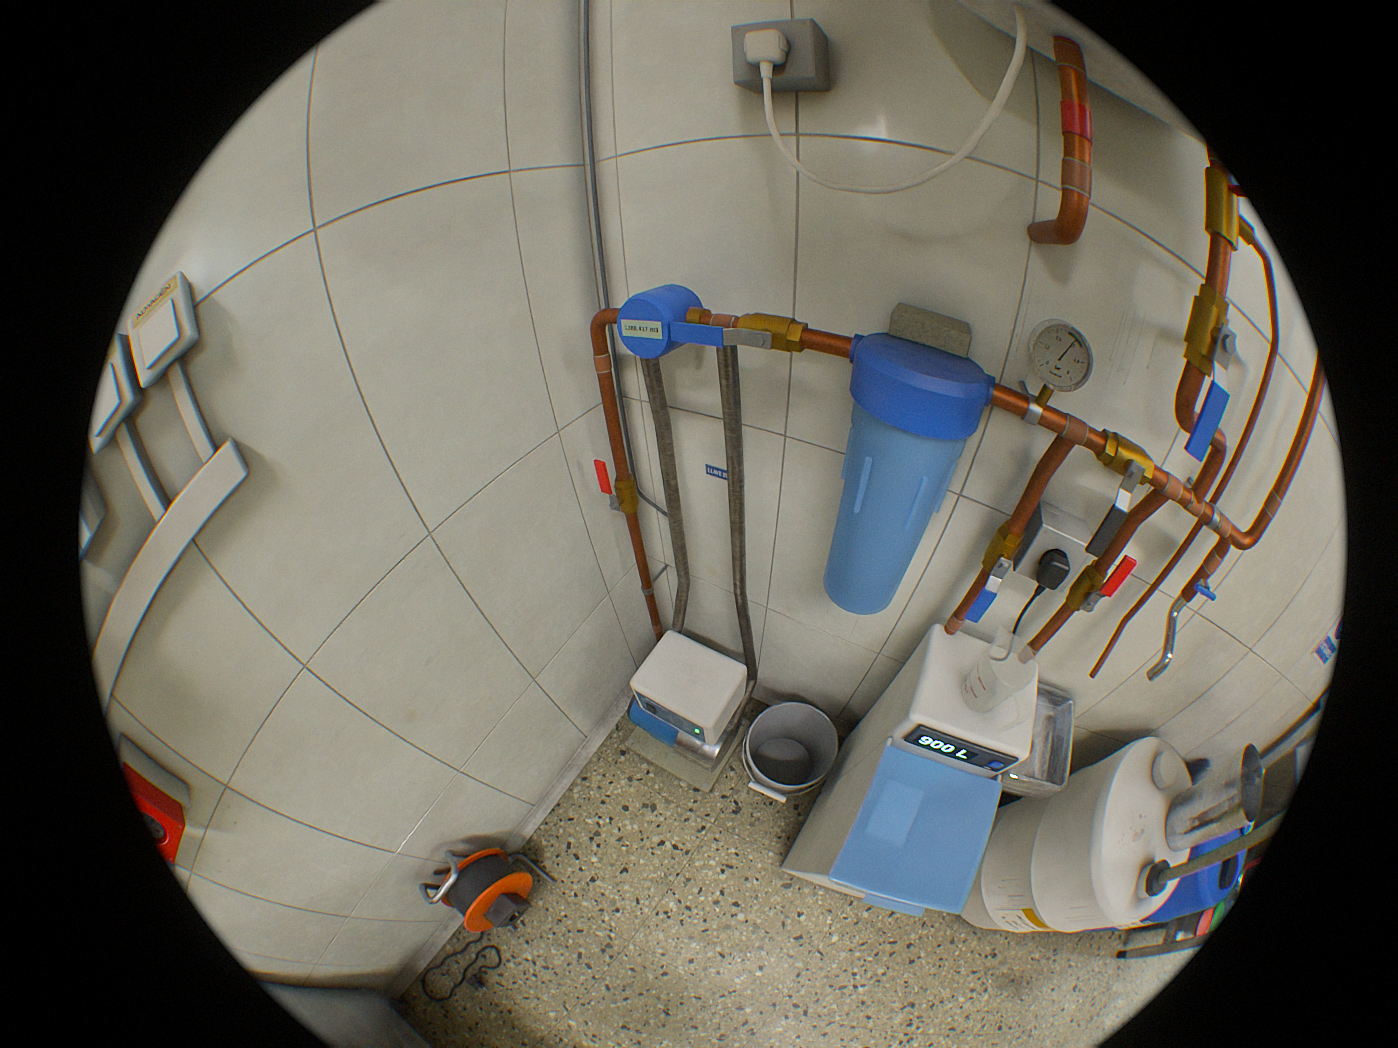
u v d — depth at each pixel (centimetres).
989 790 41.5
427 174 21.6
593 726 99.5
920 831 39.6
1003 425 36.9
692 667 73.7
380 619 38.6
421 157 19.5
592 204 42.1
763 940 61.1
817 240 34.7
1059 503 37.4
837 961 54.4
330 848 28.3
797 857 63.9
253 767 18.7
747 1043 37.8
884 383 28.5
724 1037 39.6
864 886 35.4
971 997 35.1
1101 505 33.5
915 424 28.7
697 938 62.1
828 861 42.0
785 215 34.2
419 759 47.7
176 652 10.4
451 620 50.1
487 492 50.0
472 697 57.3
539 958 53.6
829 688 92.1
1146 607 34.4
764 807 87.2
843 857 38.8
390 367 30.7
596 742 99.8
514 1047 28.1
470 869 53.9
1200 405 17.4
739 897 70.1
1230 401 13.4
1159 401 21.7
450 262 30.9
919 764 46.6
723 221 37.7
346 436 28.8
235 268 8.8
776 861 76.6
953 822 39.4
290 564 25.6
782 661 94.5
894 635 68.7
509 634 62.4
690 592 95.0
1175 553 25.4
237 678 18.7
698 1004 47.7
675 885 72.7
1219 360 8.0
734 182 33.4
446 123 18.6
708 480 68.2
